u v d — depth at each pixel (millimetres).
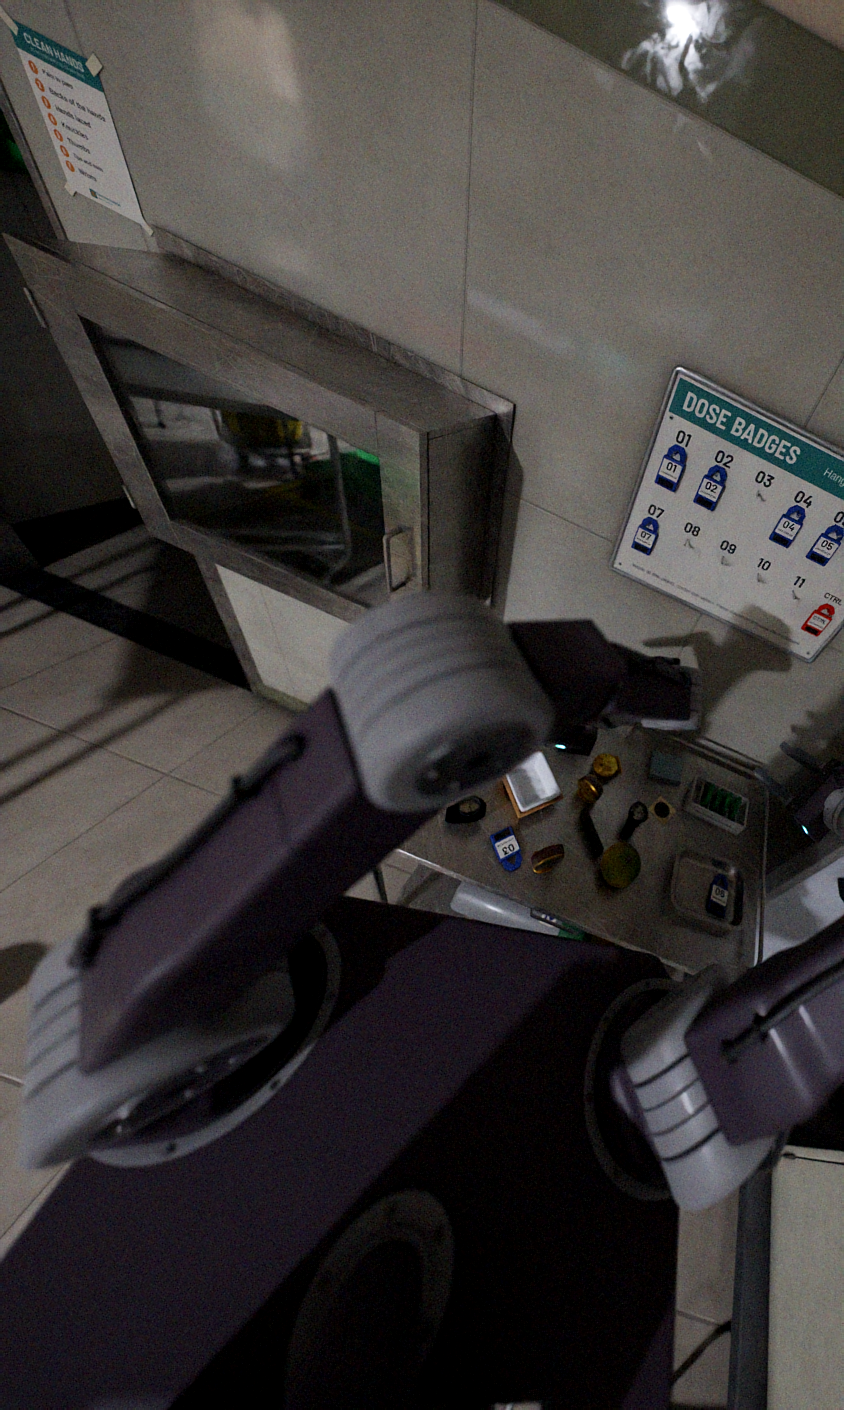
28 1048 222
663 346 655
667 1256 329
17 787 1187
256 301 715
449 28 510
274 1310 259
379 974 378
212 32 557
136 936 202
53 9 578
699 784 1045
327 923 389
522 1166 333
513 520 900
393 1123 325
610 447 764
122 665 1496
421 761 179
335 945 380
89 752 1298
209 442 881
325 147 602
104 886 1119
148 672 1511
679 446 716
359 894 1301
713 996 333
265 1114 306
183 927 199
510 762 228
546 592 997
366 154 597
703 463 732
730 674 1023
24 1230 249
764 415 667
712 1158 277
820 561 779
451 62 527
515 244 620
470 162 578
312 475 1134
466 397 761
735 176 532
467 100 543
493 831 808
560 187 573
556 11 485
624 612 981
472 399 760
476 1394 265
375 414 603
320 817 185
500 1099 353
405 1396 142
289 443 1038
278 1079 318
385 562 719
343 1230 286
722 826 990
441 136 569
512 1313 288
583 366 696
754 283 588
